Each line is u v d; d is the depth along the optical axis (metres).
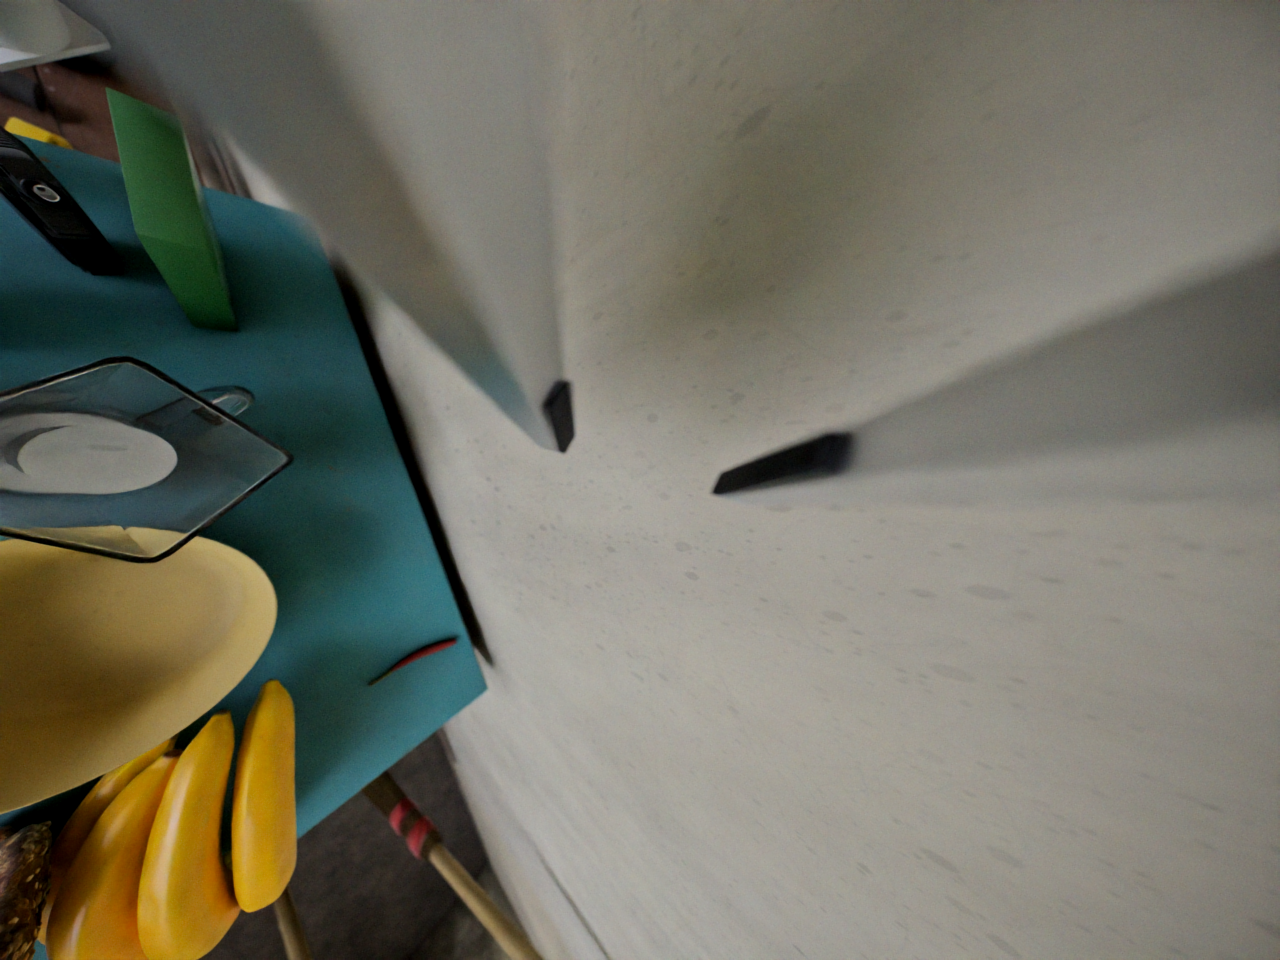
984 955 0.109
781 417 0.106
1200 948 0.076
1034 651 0.081
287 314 0.323
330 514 0.318
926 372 0.081
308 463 0.314
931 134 0.070
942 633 0.093
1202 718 0.067
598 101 0.119
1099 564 0.071
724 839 0.189
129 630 0.227
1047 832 0.089
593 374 0.159
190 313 0.257
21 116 0.494
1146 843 0.077
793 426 0.104
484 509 0.301
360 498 0.338
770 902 0.176
